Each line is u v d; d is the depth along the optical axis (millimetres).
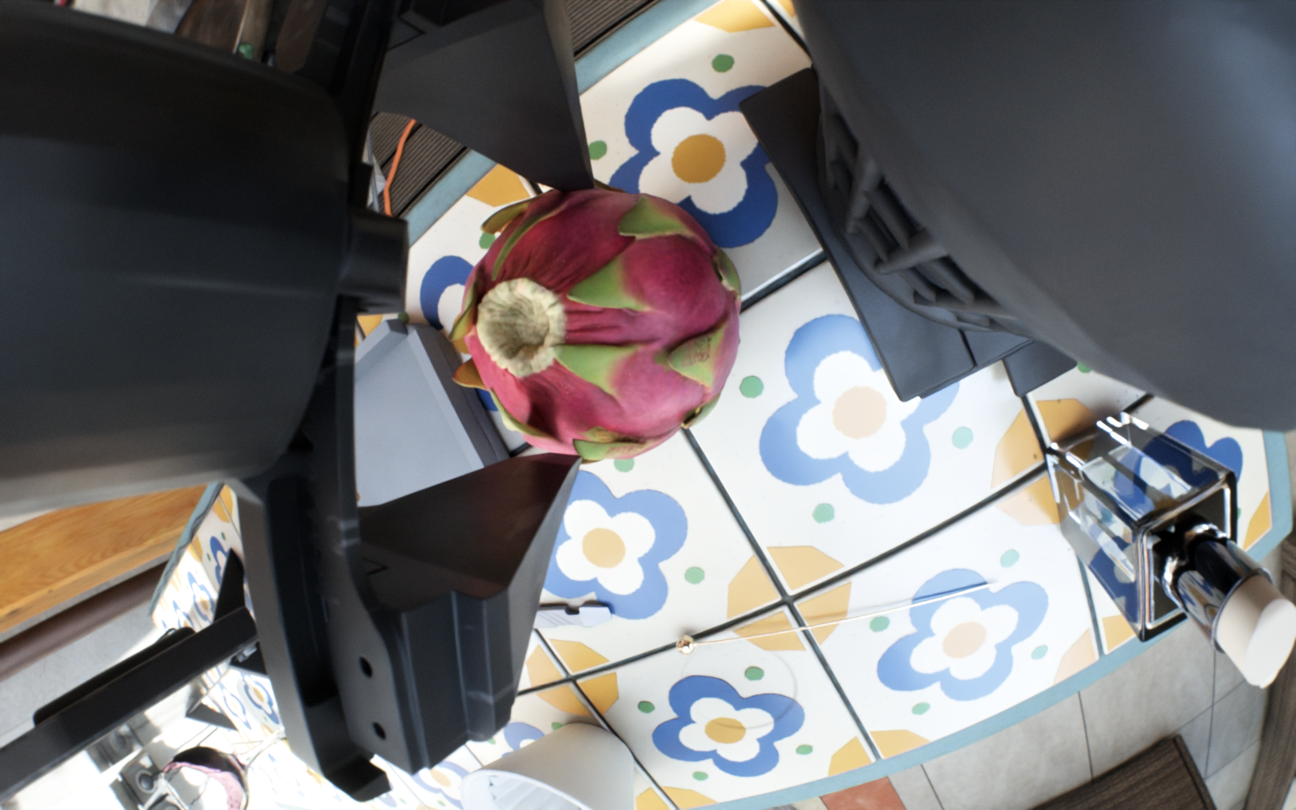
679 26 207
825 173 164
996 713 230
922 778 1113
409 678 68
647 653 286
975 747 1051
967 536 217
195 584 478
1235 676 739
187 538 466
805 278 218
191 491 873
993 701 225
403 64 83
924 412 213
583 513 273
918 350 178
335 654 71
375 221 53
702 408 174
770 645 257
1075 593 202
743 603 257
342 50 67
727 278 162
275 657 68
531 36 78
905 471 220
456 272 267
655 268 139
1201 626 84
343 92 67
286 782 550
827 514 235
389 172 1214
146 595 709
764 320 227
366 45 68
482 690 77
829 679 253
